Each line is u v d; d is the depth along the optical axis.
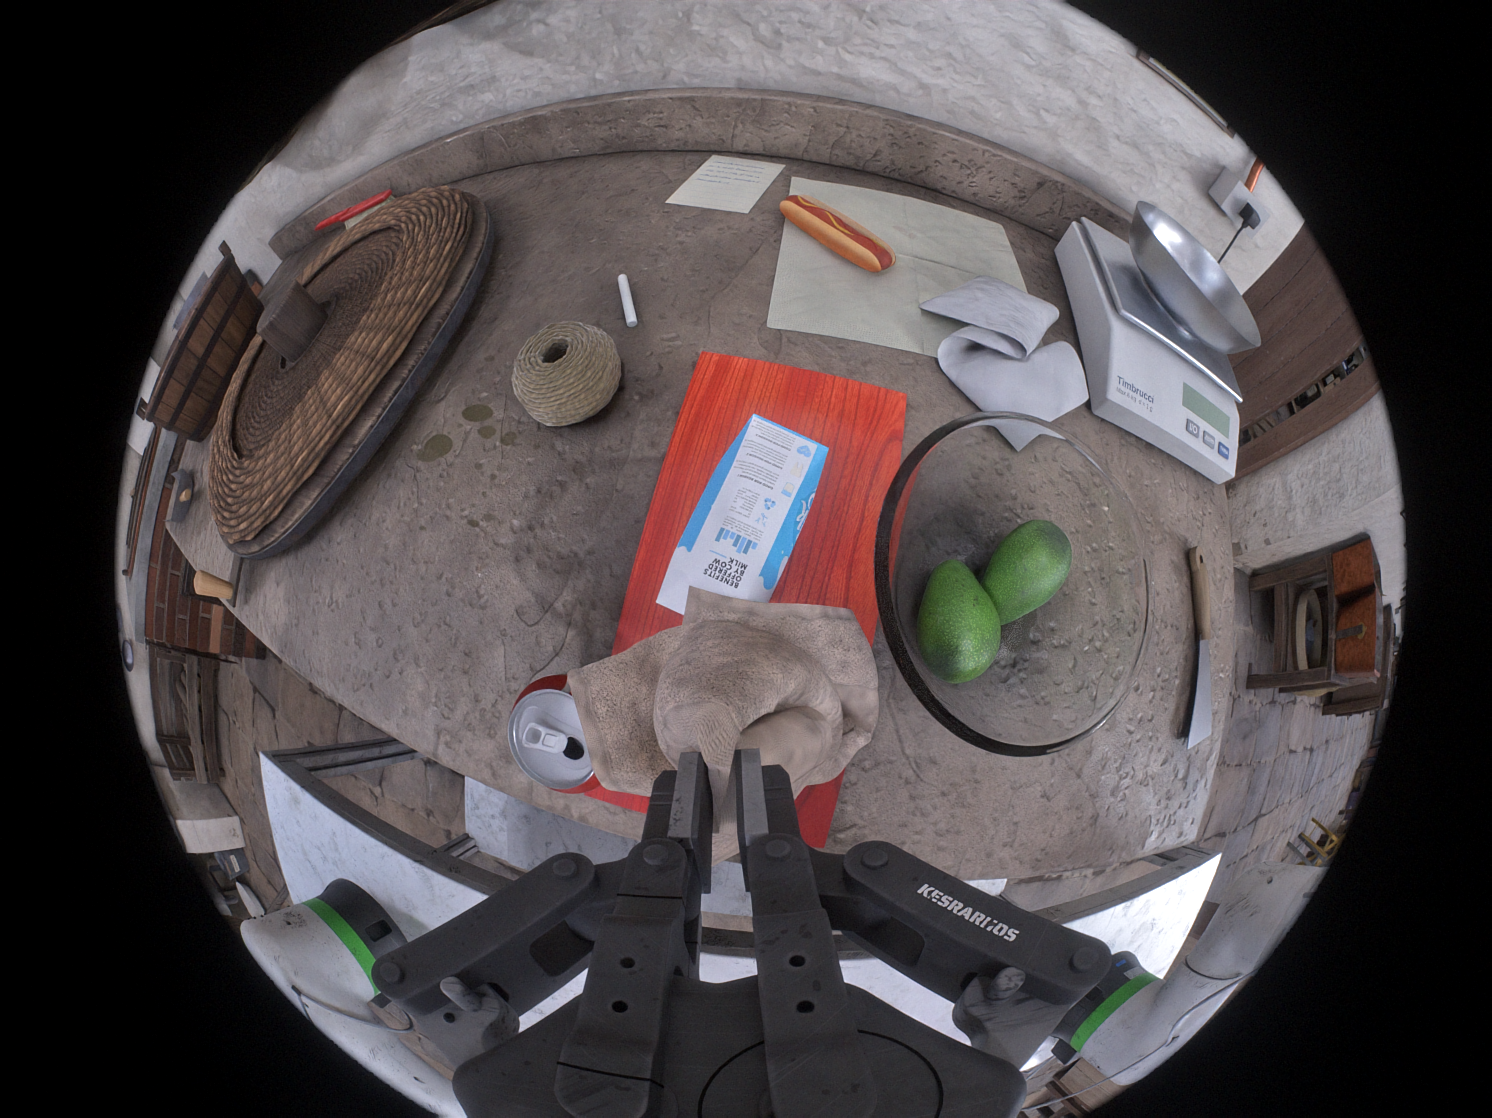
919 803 0.307
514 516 0.343
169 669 0.636
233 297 0.260
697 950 0.071
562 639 0.325
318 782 0.335
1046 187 0.369
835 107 0.354
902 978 0.289
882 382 0.377
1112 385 0.340
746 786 0.104
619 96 0.356
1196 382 0.323
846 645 0.289
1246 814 0.974
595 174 0.448
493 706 0.311
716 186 0.437
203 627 0.645
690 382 0.368
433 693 0.310
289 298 0.245
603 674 0.219
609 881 0.076
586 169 0.452
